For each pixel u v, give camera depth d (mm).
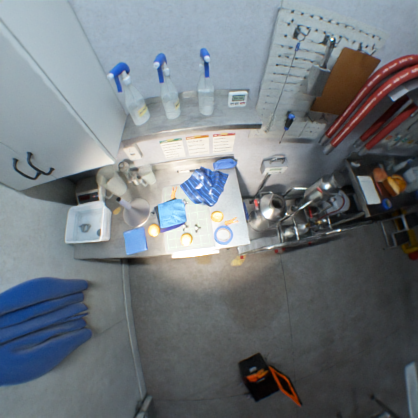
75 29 227
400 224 1771
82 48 269
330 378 1188
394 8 204
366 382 1101
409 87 322
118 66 322
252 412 1098
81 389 568
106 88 426
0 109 192
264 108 663
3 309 311
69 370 559
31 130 276
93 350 807
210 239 914
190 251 894
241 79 535
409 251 1555
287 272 1693
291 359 1330
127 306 1456
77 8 204
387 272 1608
